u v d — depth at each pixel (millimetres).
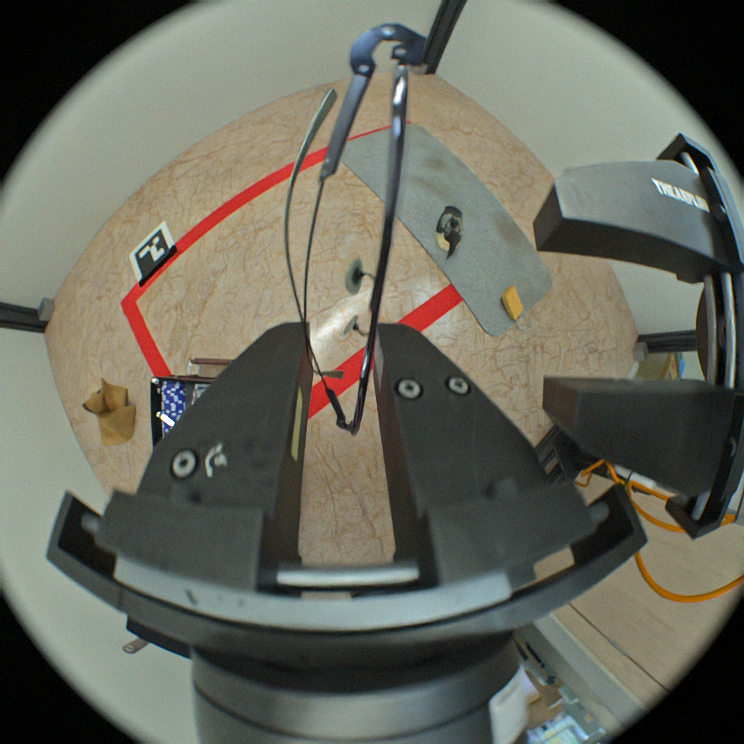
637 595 344
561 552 779
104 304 279
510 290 338
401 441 55
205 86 162
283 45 150
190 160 283
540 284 381
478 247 362
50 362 252
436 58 270
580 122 209
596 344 414
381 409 84
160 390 275
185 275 306
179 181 285
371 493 361
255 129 297
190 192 292
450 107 345
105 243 266
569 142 275
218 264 313
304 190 323
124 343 293
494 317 370
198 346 316
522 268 375
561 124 250
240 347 326
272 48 148
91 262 263
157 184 276
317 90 304
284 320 333
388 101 327
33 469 140
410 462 50
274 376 66
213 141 286
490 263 365
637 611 295
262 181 312
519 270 374
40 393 207
